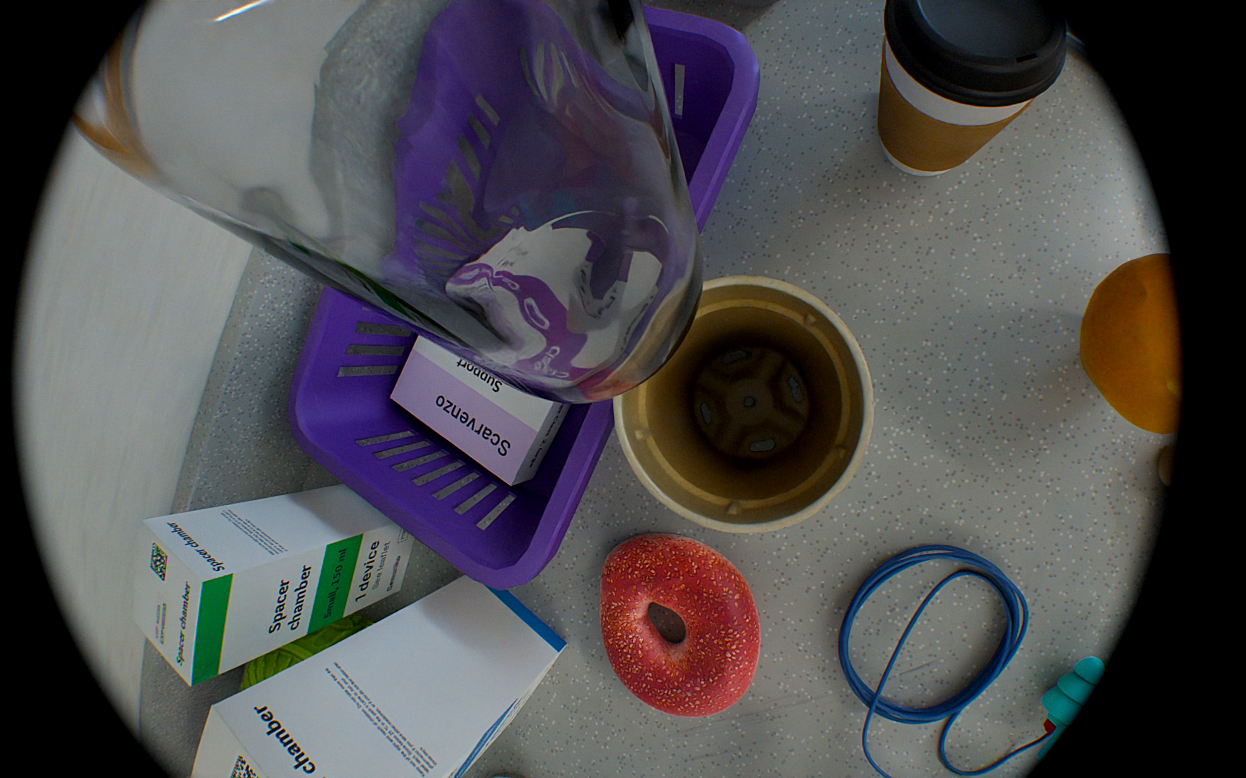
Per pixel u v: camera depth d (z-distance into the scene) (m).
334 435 0.283
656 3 0.291
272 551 0.235
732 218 0.272
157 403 0.264
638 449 0.204
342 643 0.208
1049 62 0.133
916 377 0.239
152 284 0.235
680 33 0.210
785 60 0.265
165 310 0.247
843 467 0.175
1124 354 0.155
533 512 0.280
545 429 0.279
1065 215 0.216
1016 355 0.223
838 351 0.186
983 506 0.225
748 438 0.264
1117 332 0.158
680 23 0.208
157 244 0.229
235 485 0.314
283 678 0.178
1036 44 0.134
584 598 0.292
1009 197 0.225
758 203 0.268
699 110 0.252
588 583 0.292
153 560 0.209
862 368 0.171
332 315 0.274
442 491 0.328
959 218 0.233
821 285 0.255
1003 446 0.223
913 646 0.232
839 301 0.252
